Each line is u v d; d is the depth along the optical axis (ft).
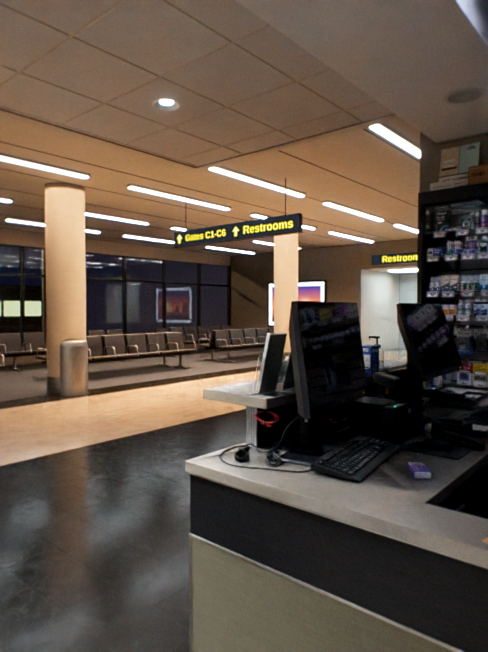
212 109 11.792
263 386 6.082
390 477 5.084
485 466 6.417
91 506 11.769
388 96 8.894
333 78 10.204
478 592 3.631
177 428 19.467
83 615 7.581
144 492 12.669
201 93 10.917
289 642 4.772
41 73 9.995
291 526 4.726
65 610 7.707
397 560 4.035
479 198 9.980
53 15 8.021
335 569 4.419
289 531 4.743
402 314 7.509
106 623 7.389
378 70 7.926
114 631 7.206
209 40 8.764
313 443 5.895
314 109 11.788
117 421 20.674
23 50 9.107
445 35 6.912
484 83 8.380
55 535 10.259
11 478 13.711
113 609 7.733
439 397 8.987
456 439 6.256
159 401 25.160
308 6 6.252
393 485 4.853
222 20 8.156
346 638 4.362
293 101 11.334
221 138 13.794
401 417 6.516
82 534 10.306
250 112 11.970
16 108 11.740
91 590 8.257
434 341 8.034
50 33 8.544
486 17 7.116
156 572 8.821
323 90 10.764
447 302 11.253
